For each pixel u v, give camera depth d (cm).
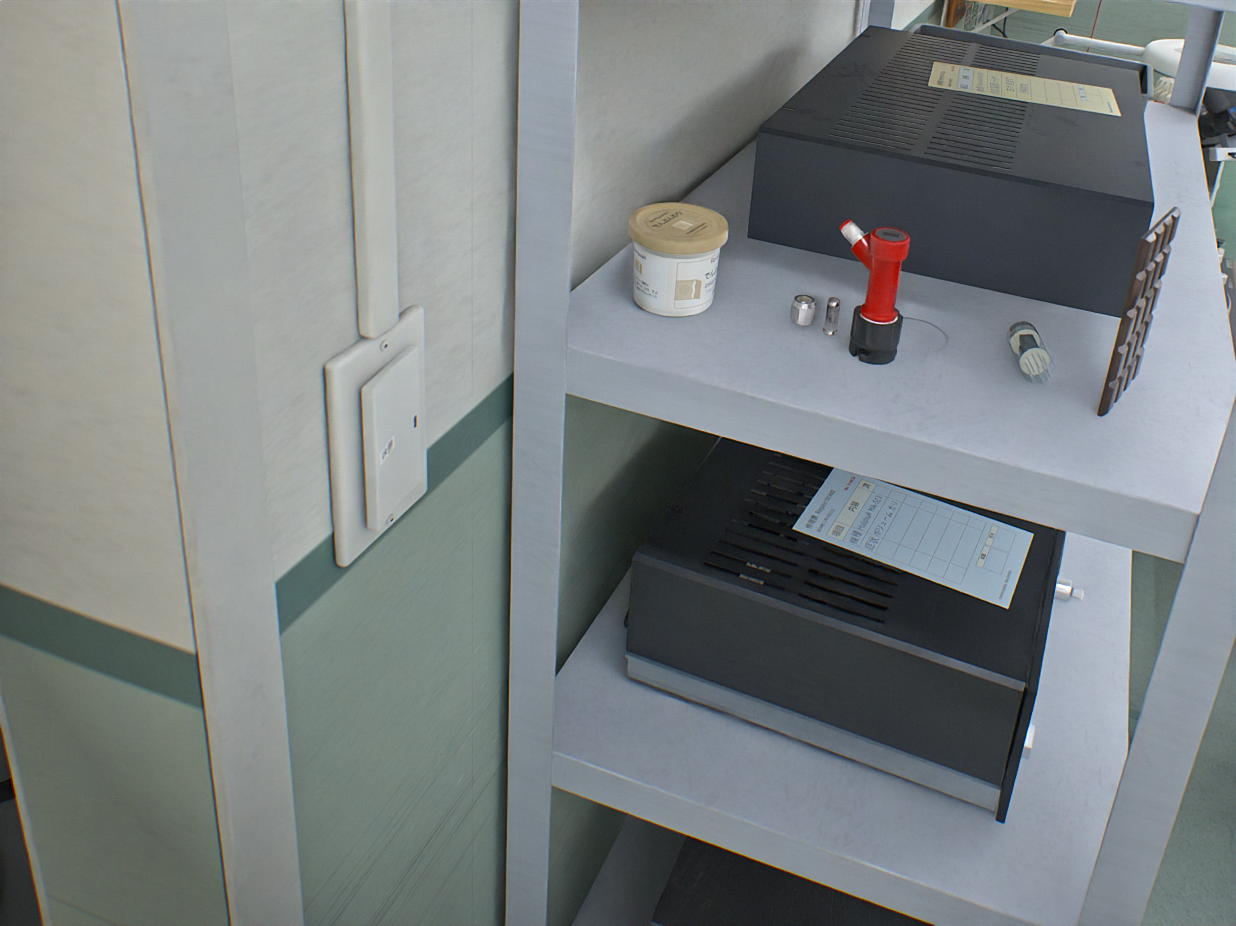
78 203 39.5
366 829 63.6
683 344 67.7
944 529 86.4
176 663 46.9
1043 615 78.3
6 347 43.3
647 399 65.6
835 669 76.7
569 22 58.5
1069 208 76.9
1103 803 79.7
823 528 84.7
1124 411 66.5
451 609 68.2
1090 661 92.8
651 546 80.6
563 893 101.9
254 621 48.5
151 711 48.6
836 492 89.2
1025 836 76.4
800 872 75.1
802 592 78.0
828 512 86.6
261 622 49.0
